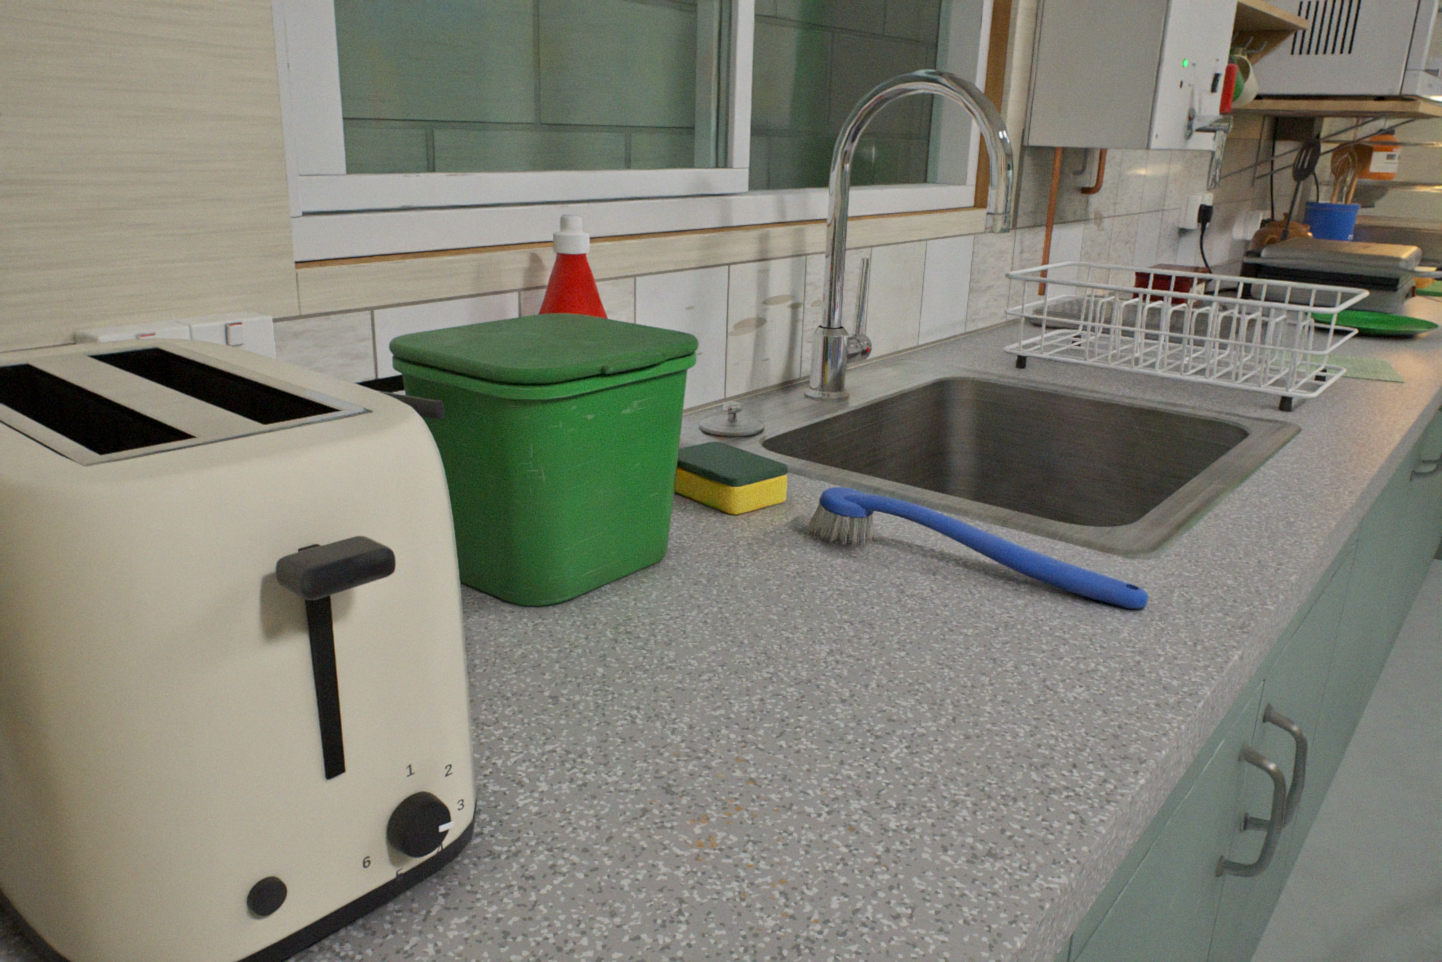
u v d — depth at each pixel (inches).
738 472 35.04
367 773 16.02
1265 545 33.70
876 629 27.21
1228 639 27.25
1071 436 52.89
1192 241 100.95
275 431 15.52
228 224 29.55
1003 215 42.93
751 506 35.17
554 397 25.57
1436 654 108.24
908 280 59.97
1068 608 28.76
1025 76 66.11
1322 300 80.07
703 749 21.74
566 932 16.72
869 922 17.12
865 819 19.68
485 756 21.27
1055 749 22.12
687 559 31.24
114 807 13.85
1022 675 25.11
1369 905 72.15
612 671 24.72
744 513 35.10
